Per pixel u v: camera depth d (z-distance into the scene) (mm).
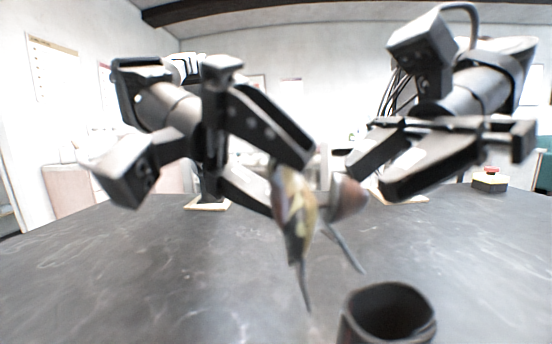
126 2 1426
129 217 487
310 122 2415
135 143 120
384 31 2080
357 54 2178
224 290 242
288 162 125
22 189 791
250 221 456
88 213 516
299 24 2170
